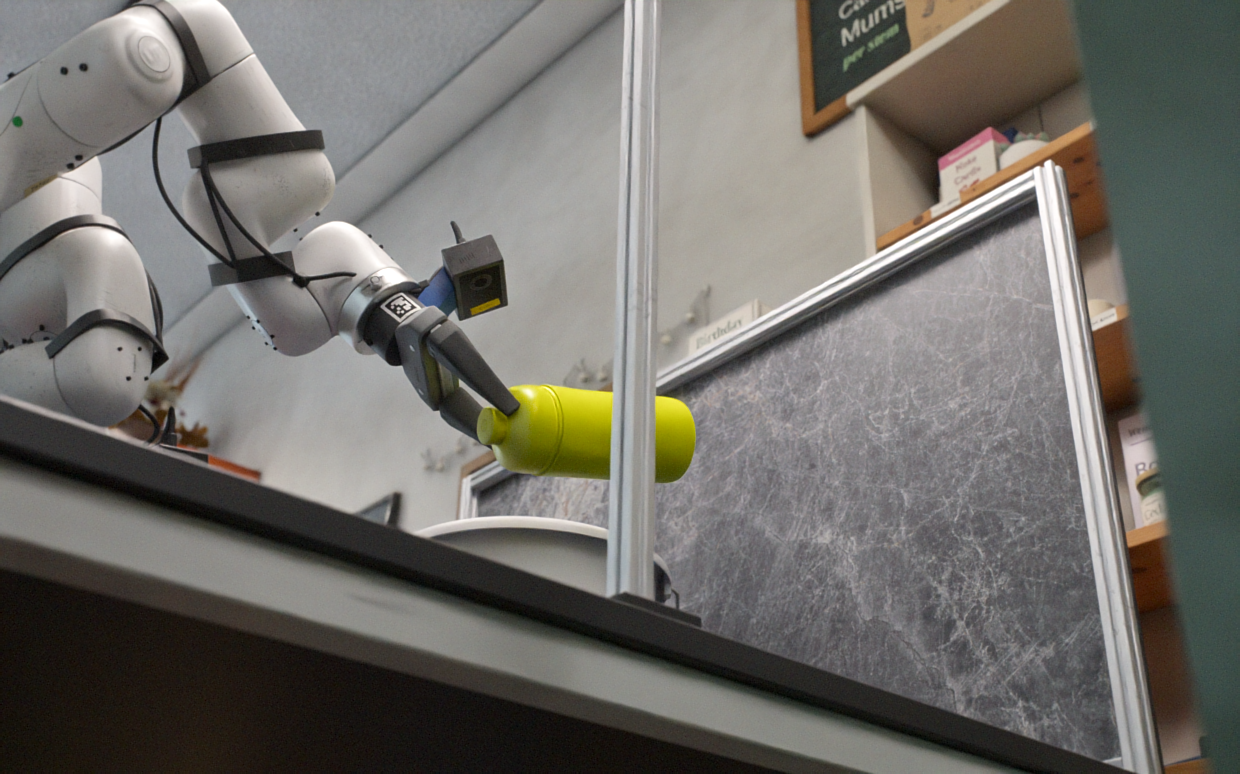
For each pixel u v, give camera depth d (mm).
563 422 1089
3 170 1052
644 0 1009
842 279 1487
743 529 1498
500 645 686
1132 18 346
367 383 3766
